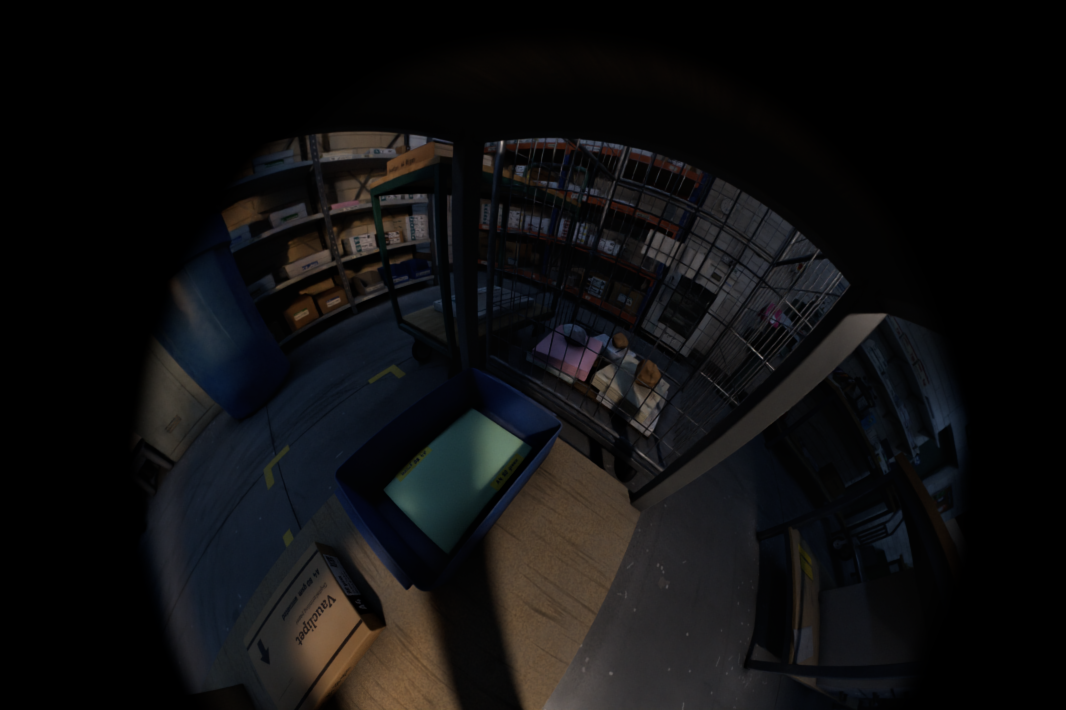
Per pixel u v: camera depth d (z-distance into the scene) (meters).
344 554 0.280
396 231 0.855
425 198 0.799
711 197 0.731
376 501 0.344
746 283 1.089
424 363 0.882
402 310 1.147
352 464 0.282
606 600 0.560
